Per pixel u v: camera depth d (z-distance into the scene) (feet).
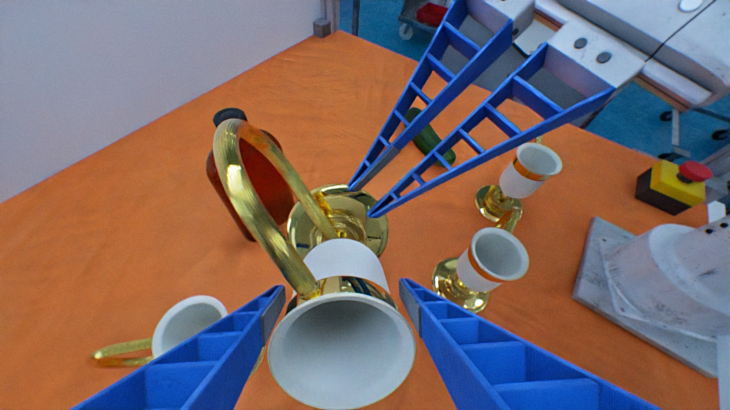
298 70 2.319
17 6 1.179
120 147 1.727
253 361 0.296
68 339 1.127
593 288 1.331
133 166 1.648
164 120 1.886
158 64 1.727
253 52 2.240
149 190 1.558
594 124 6.421
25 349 1.099
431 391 1.096
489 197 1.595
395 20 8.923
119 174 1.609
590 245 1.465
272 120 1.948
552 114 0.407
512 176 1.364
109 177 1.593
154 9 1.569
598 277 1.364
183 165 1.674
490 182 1.735
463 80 0.477
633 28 0.346
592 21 0.388
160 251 1.360
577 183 1.771
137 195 1.535
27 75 1.304
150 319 1.186
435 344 0.284
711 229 1.049
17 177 1.460
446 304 0.341
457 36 0.466
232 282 1.294
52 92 1.403
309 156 1.773
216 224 1.461
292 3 2.304
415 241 1.470
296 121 1.956
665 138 6.275
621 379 1.157
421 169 0.504
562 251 1.485
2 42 1.196
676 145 5.588
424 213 1.574
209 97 2.053
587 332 1.256
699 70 0.321
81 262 1.307
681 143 6.206
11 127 1.348
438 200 1.632
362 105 2.101
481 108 0.441
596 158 1.914
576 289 1.341
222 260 1.351
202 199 1.544
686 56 0.320
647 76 0.358
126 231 1.409
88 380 1.054
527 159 1.422
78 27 1.360
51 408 1.002
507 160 1.854
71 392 1.031
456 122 2.049
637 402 0.166
